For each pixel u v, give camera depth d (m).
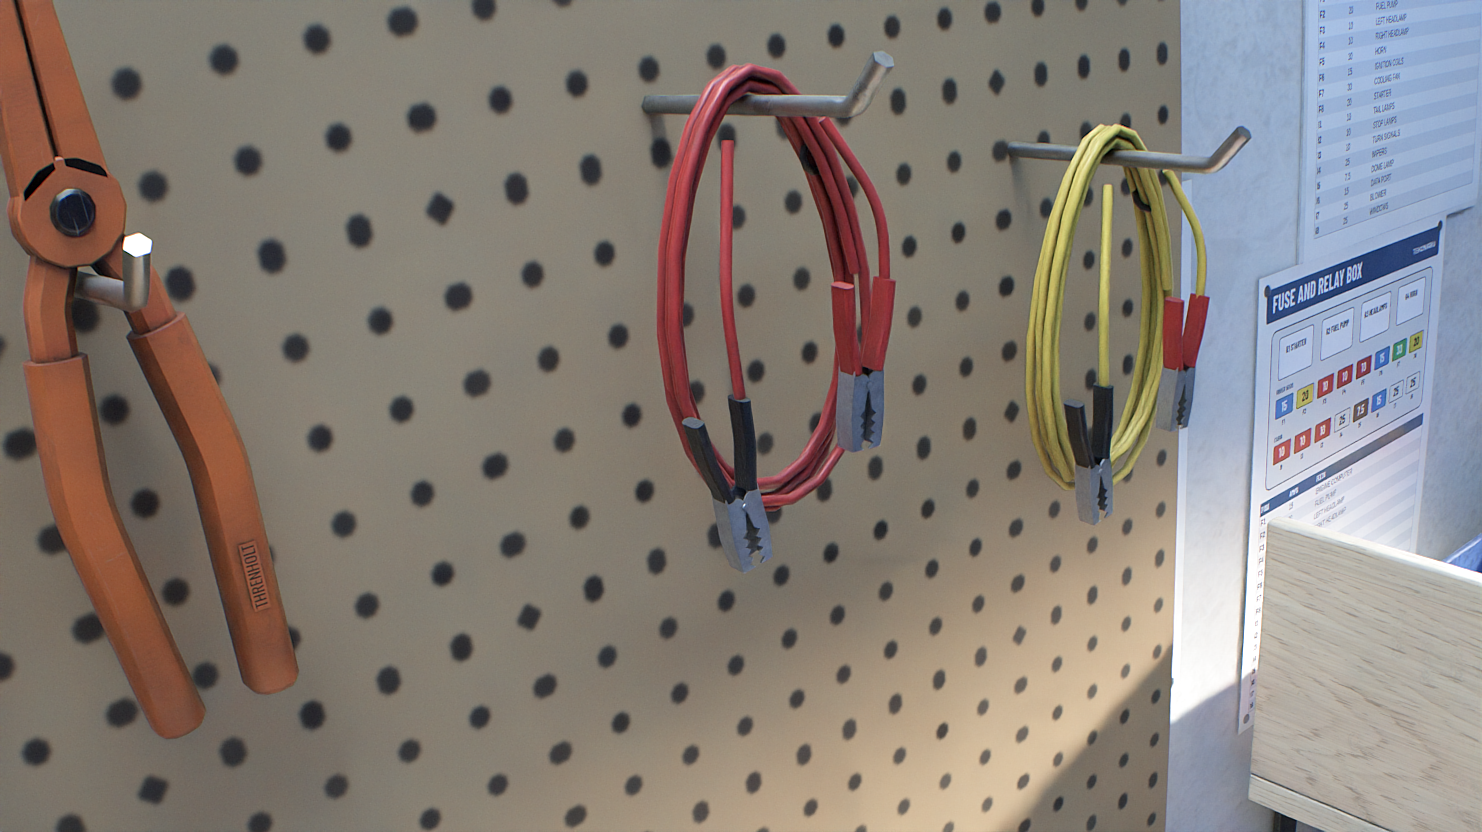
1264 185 0.678
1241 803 0.902
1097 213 0.547
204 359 0.315
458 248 0.379
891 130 0.463
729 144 0.357
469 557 0.419
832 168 0.393
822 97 0.346
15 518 0.326
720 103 0.360
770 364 0.468
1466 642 0.673
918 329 0.507
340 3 0.329
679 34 0.397
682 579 0.478
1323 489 0.823
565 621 0.452
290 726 0.400
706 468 0.390
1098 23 0.508
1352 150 0.716
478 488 0.413
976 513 0.566
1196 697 0.813
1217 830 0.893
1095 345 0.577
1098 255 0.557
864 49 0.442
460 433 0.402
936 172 0.484
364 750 0.420
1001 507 0.575
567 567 0.445
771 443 0.481
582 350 0.418
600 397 0.429
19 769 0.350
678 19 0.394
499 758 0.455
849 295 0.393
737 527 0.405
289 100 0.331
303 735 0.404
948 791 0.622
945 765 0.614
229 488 0.328
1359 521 0.869
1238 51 0.627
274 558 0.378
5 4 0.253
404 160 0.358
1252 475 0.763
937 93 0.470
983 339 0.531
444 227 0.373
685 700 0.499
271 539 0.375
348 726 0.413
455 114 0.362
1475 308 0.884
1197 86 0.617
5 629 0.334
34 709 0.347
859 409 0.415
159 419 0.342
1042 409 0.511
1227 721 0.849
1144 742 0.718
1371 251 0.765
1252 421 0.748
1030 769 0.658
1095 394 0.493
